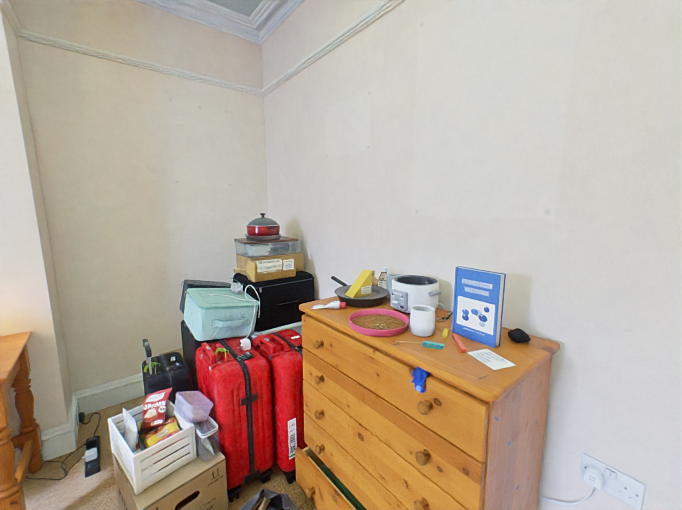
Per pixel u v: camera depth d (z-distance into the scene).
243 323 1.742
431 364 0.877
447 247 1.356
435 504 0.918
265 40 2.492
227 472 1.431
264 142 2.669
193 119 2.318
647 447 0.907
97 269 2.083
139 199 2.175
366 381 1.104
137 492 1.191
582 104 0.944
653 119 0.832
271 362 1.540
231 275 2.635
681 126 0.796
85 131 1.964
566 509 1.091
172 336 2.413
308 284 2.133
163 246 2.300
